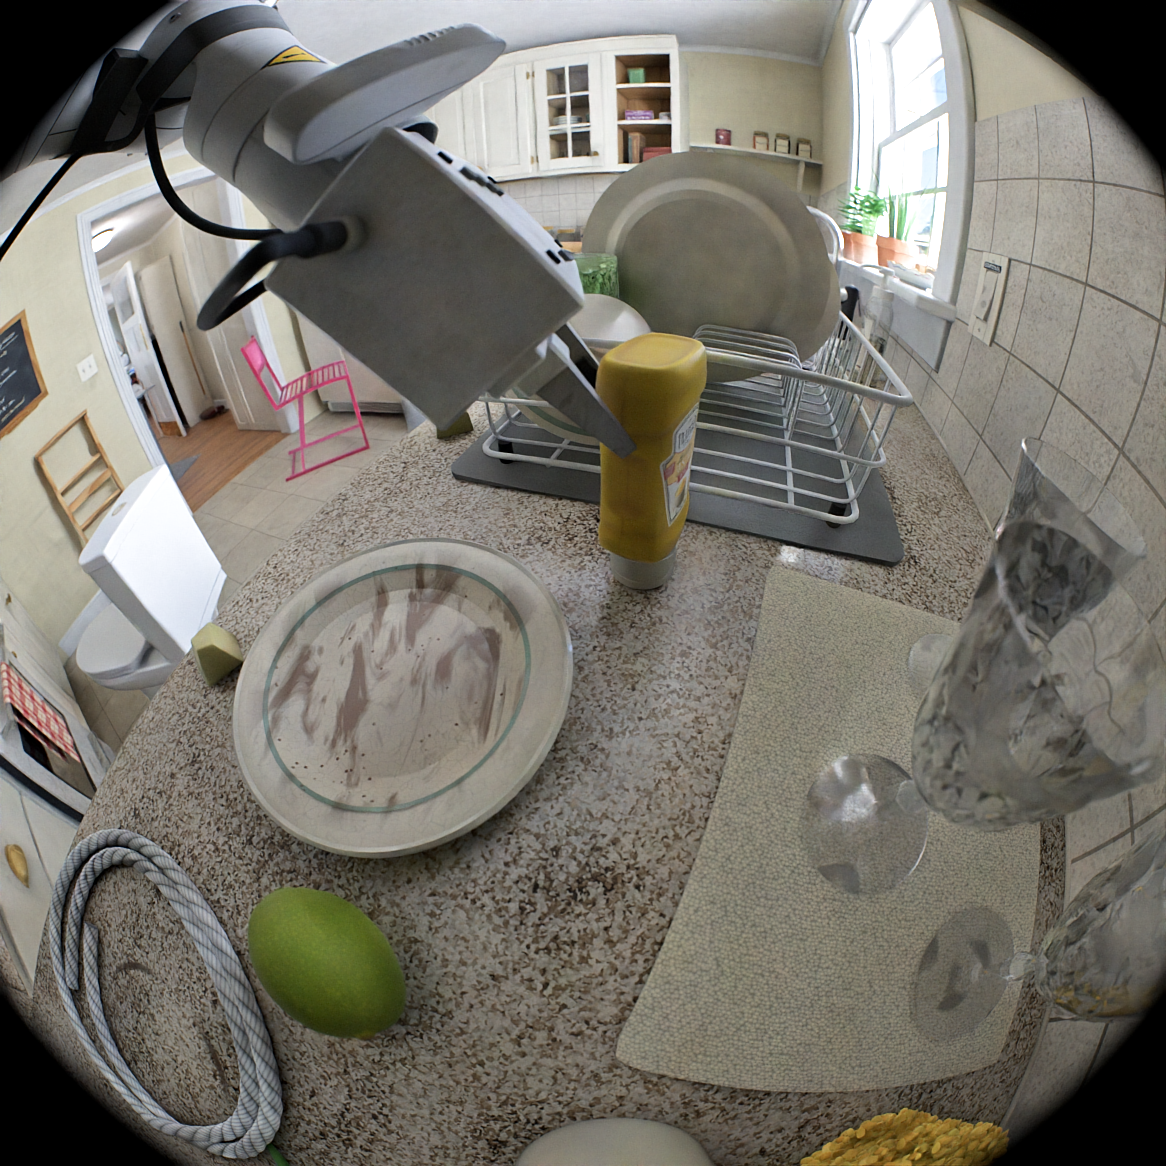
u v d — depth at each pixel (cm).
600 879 16.4
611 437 18.1
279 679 22.0
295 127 5.2
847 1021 9.8
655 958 13.7
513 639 24.1
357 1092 7.8
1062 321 16.9
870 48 36.0
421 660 24.1
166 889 12.1
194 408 326.3
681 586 28.2
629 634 25.7
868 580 28.0
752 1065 9.3
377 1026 8.8
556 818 18.5
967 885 12.8
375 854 15.0
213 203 139.5
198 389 322.8
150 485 75.8
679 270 35.7
